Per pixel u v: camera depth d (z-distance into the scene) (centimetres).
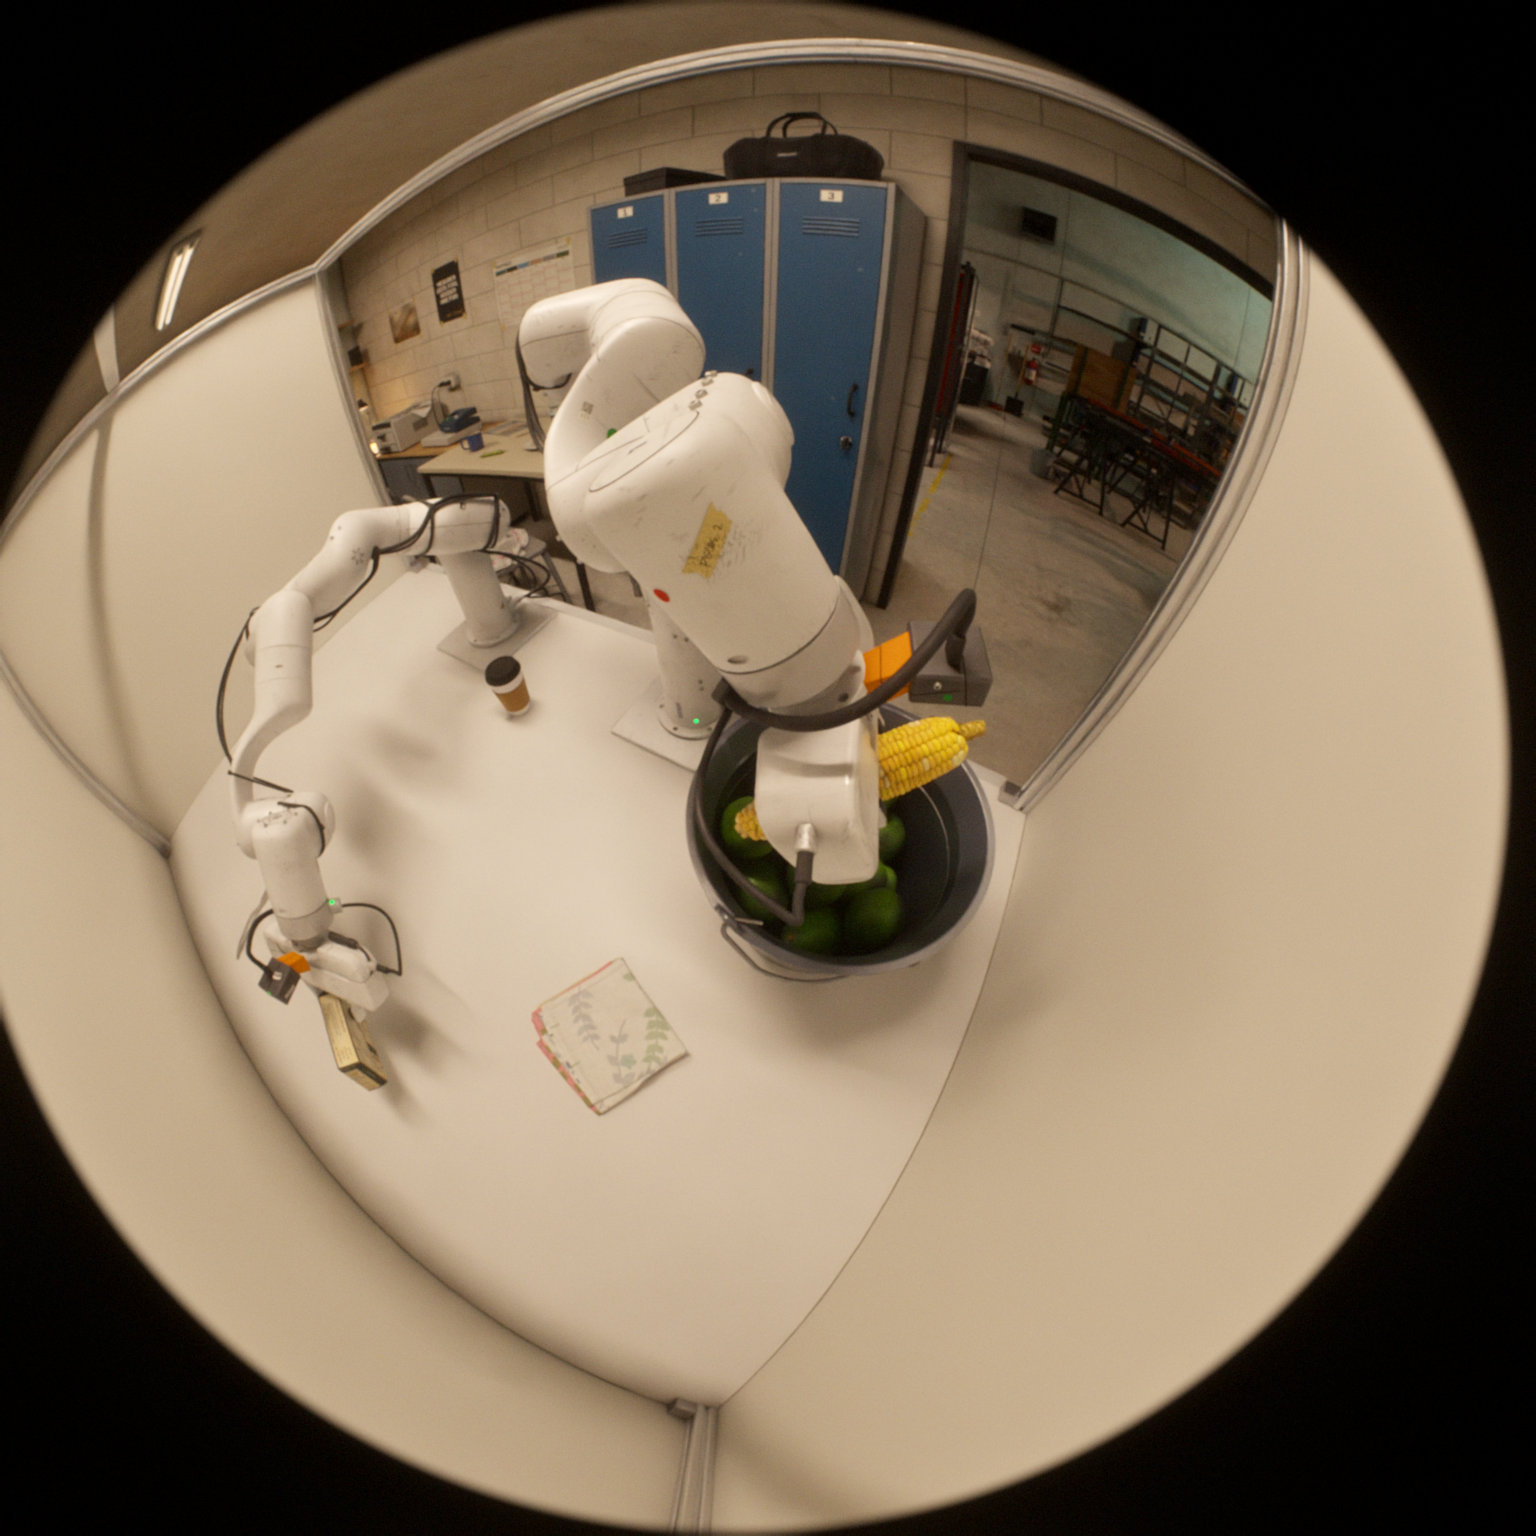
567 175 83.3
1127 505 365.9
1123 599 246.7
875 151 47.1
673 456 14.3
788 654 21.0
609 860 67.6
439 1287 27.6
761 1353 27.3
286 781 74.0
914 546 257.0
